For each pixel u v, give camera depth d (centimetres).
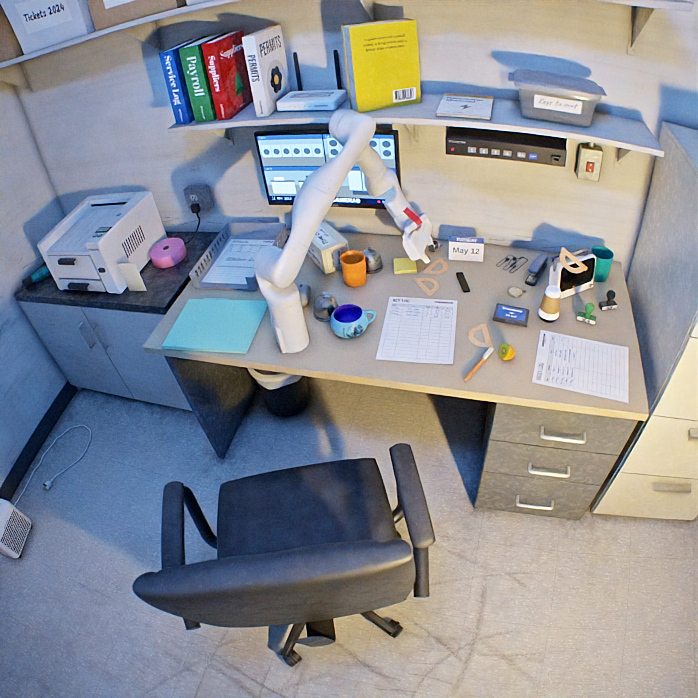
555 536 174.2
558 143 124.3
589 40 112.8
